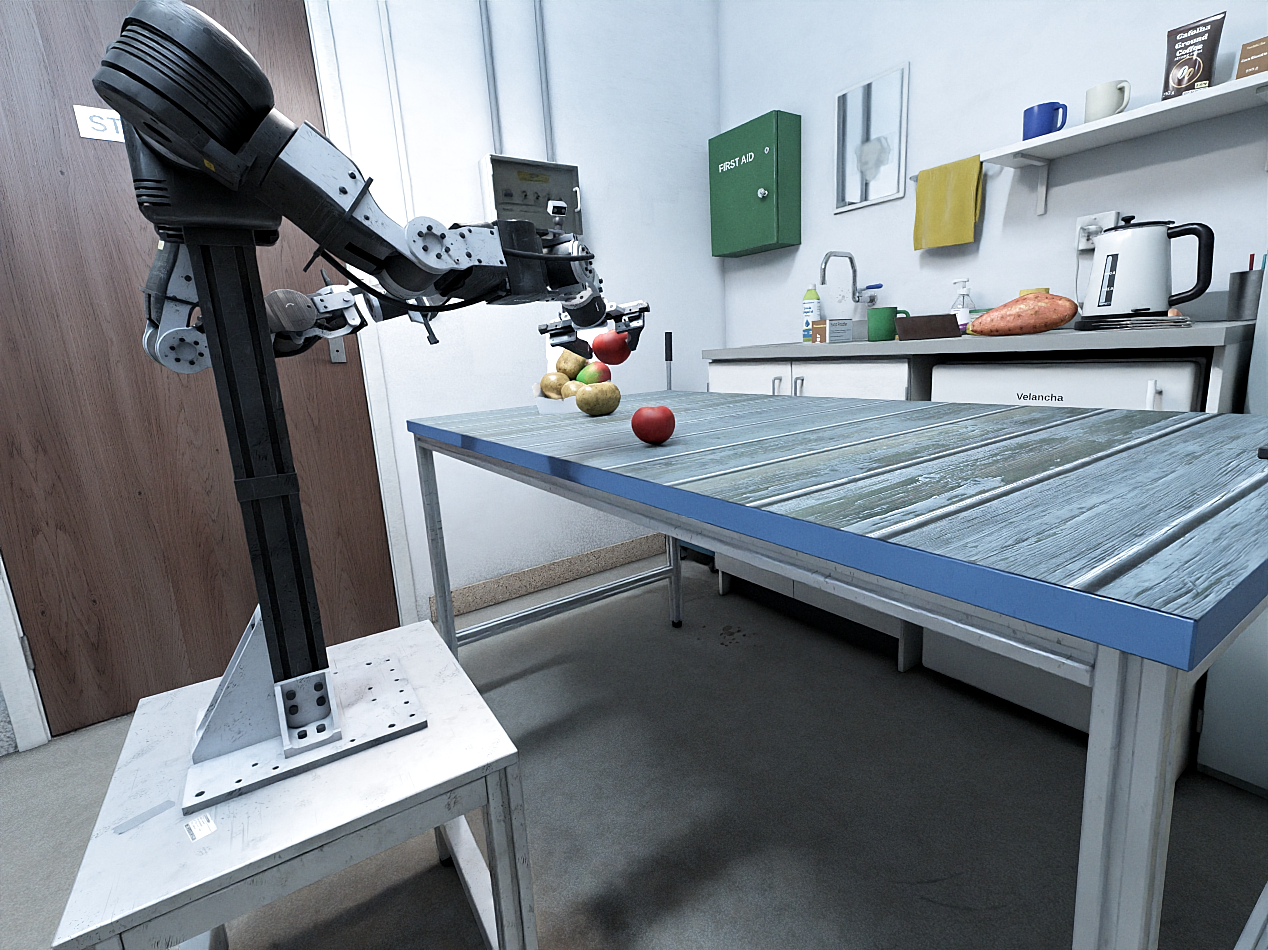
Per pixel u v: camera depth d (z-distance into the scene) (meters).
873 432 0.902
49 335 1.539
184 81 0.504
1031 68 1.720
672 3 2.446
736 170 2.436
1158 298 1.328
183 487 1.730
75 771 1.504
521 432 1.135
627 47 2.355
